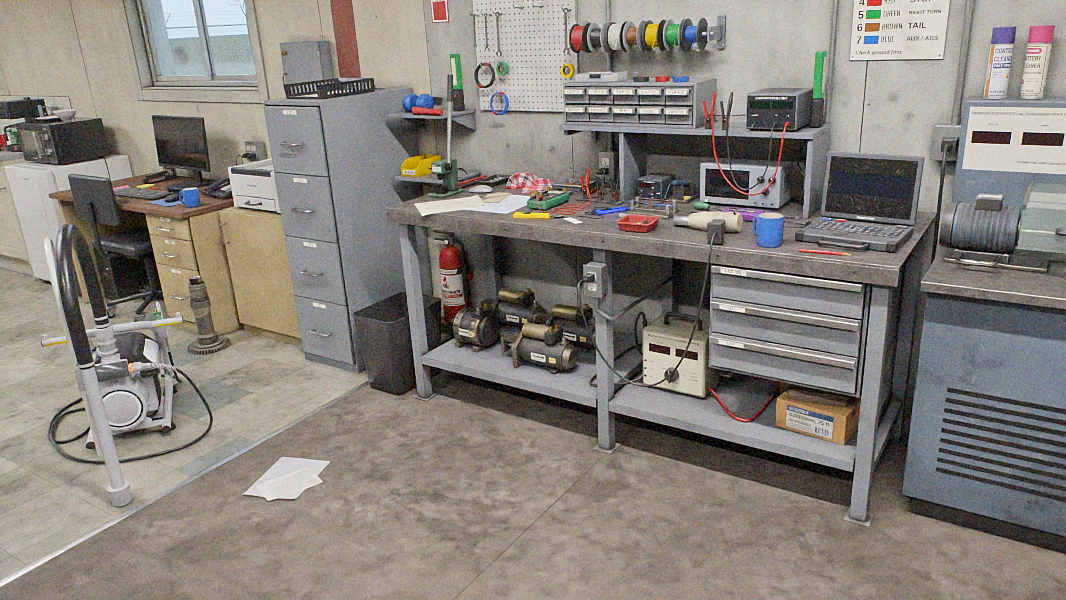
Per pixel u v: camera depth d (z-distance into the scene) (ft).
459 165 12.916
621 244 8.973
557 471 9.805
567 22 10.973
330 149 11.684
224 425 11.413
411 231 11.041
